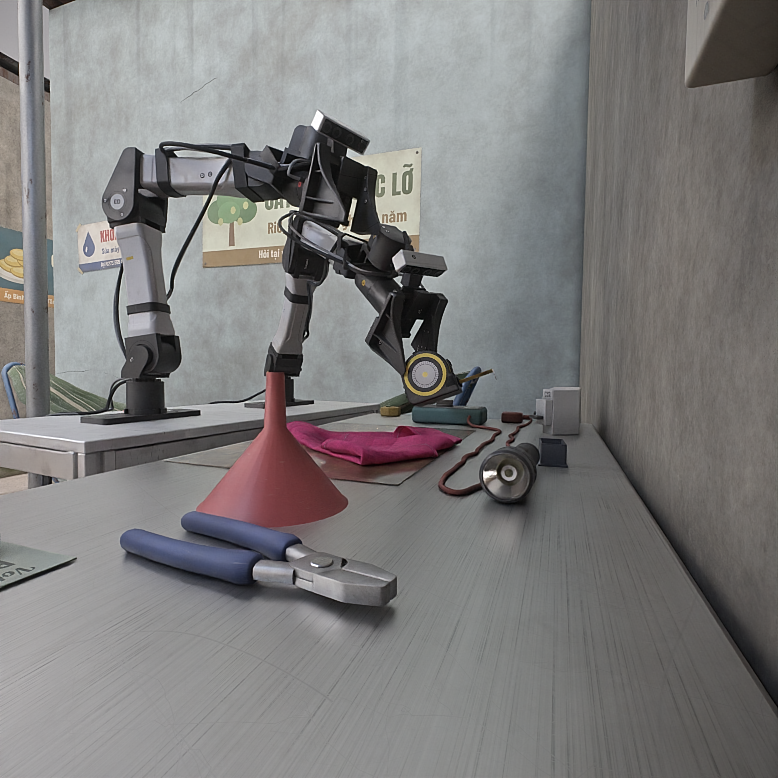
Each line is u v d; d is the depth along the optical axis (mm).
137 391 817
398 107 2242
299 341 1130
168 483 439
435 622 203
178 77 2689
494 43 2078
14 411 2490
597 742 138
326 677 166
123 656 176
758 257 214
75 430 679
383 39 2256
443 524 332
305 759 131
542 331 2054
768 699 161
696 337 307
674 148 385
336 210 650
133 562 261
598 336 1083
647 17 537
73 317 3057
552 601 223
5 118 3767
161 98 2738
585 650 184
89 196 2967
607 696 158
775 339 195
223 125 2594
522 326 2082
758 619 203
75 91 2975
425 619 205
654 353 441
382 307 746
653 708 152
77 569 251
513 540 303
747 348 223
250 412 993
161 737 138
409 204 2239
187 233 2708
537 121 2028
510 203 2080
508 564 265
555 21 1989
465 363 2176
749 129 229
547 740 139
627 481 472
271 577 228
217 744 135
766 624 195
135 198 790
